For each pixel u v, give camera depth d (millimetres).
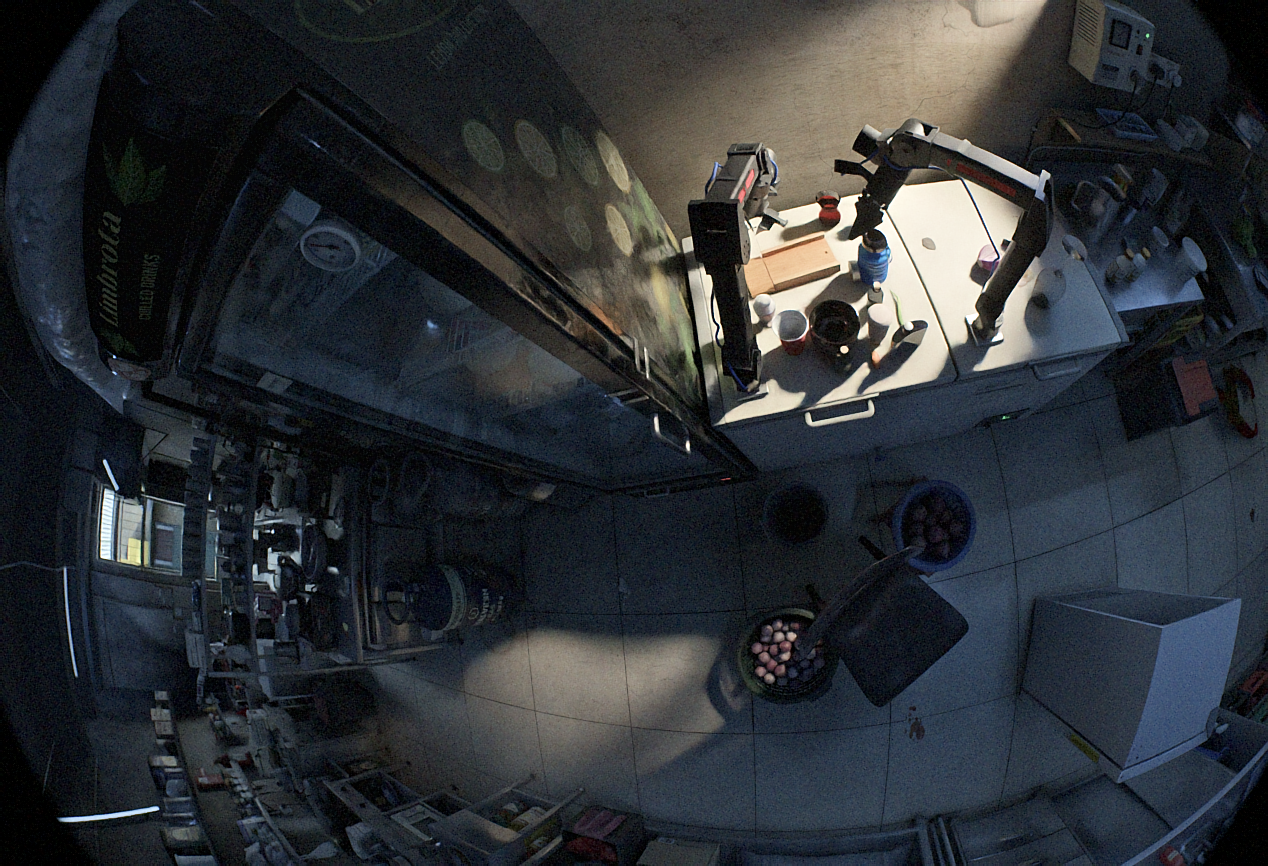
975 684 1103
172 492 2812
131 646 1571
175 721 1321
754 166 634
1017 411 1080
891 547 1427
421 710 2234
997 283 555
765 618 1400
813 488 1417
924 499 1233
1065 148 584
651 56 622
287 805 1295
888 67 577
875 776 1156
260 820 878
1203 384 485
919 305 807
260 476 2384
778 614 1386
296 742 1670
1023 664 1022
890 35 488
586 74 656
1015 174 350
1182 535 682
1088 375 1124
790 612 1368
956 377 762
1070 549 1045
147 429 1821
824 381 872
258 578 4309
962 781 962
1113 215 493
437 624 1594
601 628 1857
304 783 1458
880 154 517
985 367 711
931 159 447
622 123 801
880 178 553
